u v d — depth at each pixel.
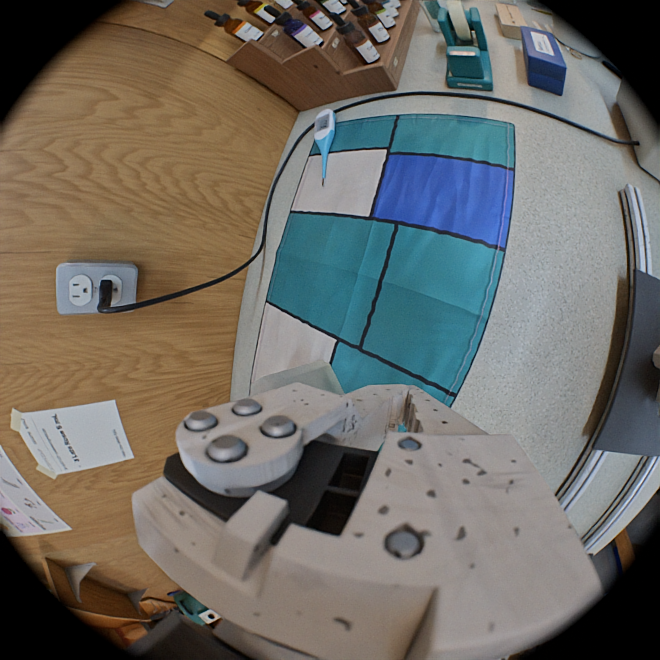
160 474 0.311
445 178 0.166
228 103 0.187
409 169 0.186
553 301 0.121
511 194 0.131
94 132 0.077
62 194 0.084
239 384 0.391
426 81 0.146
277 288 0.309
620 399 0.059
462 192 0.159
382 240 0.213
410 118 0.172
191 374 0.333
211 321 0.336
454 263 0.174
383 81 0.161
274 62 0.143
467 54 0.069
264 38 0.103
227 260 0.319
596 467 0.064
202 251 0.279
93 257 0.152
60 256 0.112
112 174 0.129
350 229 0.234
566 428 0.107
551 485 0.104
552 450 0.113
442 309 0.184
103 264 0.144
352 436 0.050
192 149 0.194
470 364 0.170
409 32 0.114
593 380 0.093
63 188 0.082
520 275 0.139
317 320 0.269
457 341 0.177
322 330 0.265
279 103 0.241
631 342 0.055
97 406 0.192
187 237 0.252
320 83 0.188
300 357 0.289
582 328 0.103
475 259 0.162
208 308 0.323
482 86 0.103
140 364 0.249
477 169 0.145
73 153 0.070
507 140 0.117
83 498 0.143
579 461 0.088
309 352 0.279
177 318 0.284
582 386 0.100
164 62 0.077
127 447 0.242
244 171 0.271
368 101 0.197
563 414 0.111
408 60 0.147
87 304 0.137
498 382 0.154
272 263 0.315
